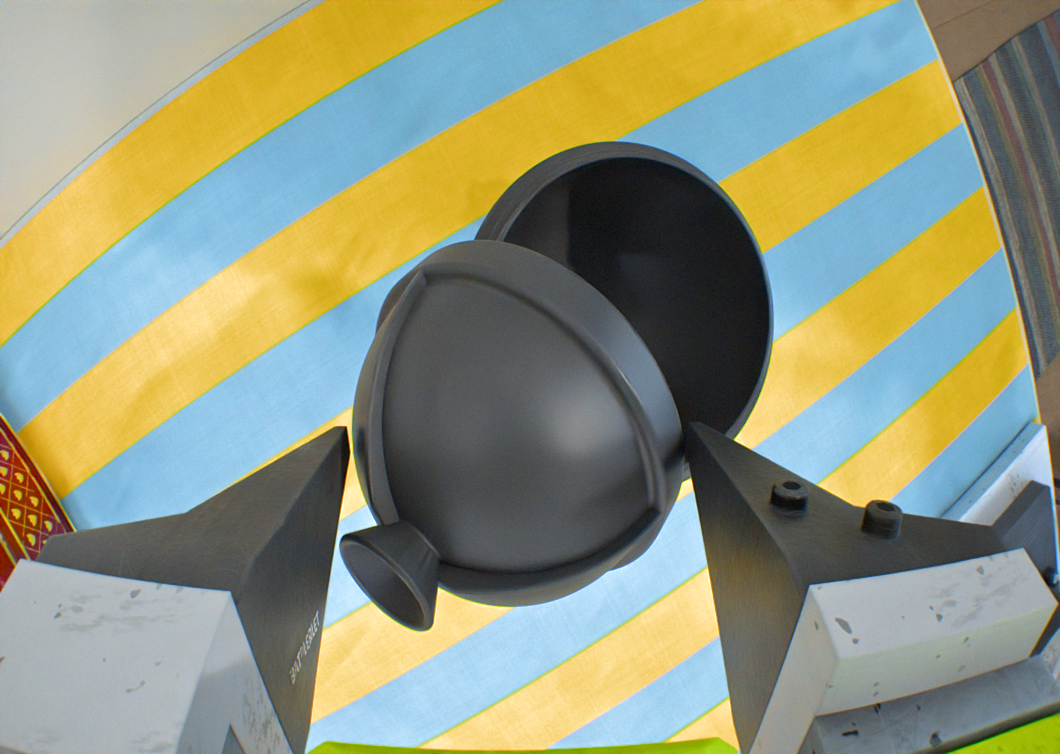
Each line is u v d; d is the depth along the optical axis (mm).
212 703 66
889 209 310
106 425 256
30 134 186
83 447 255
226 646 72
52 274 244
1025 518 315
